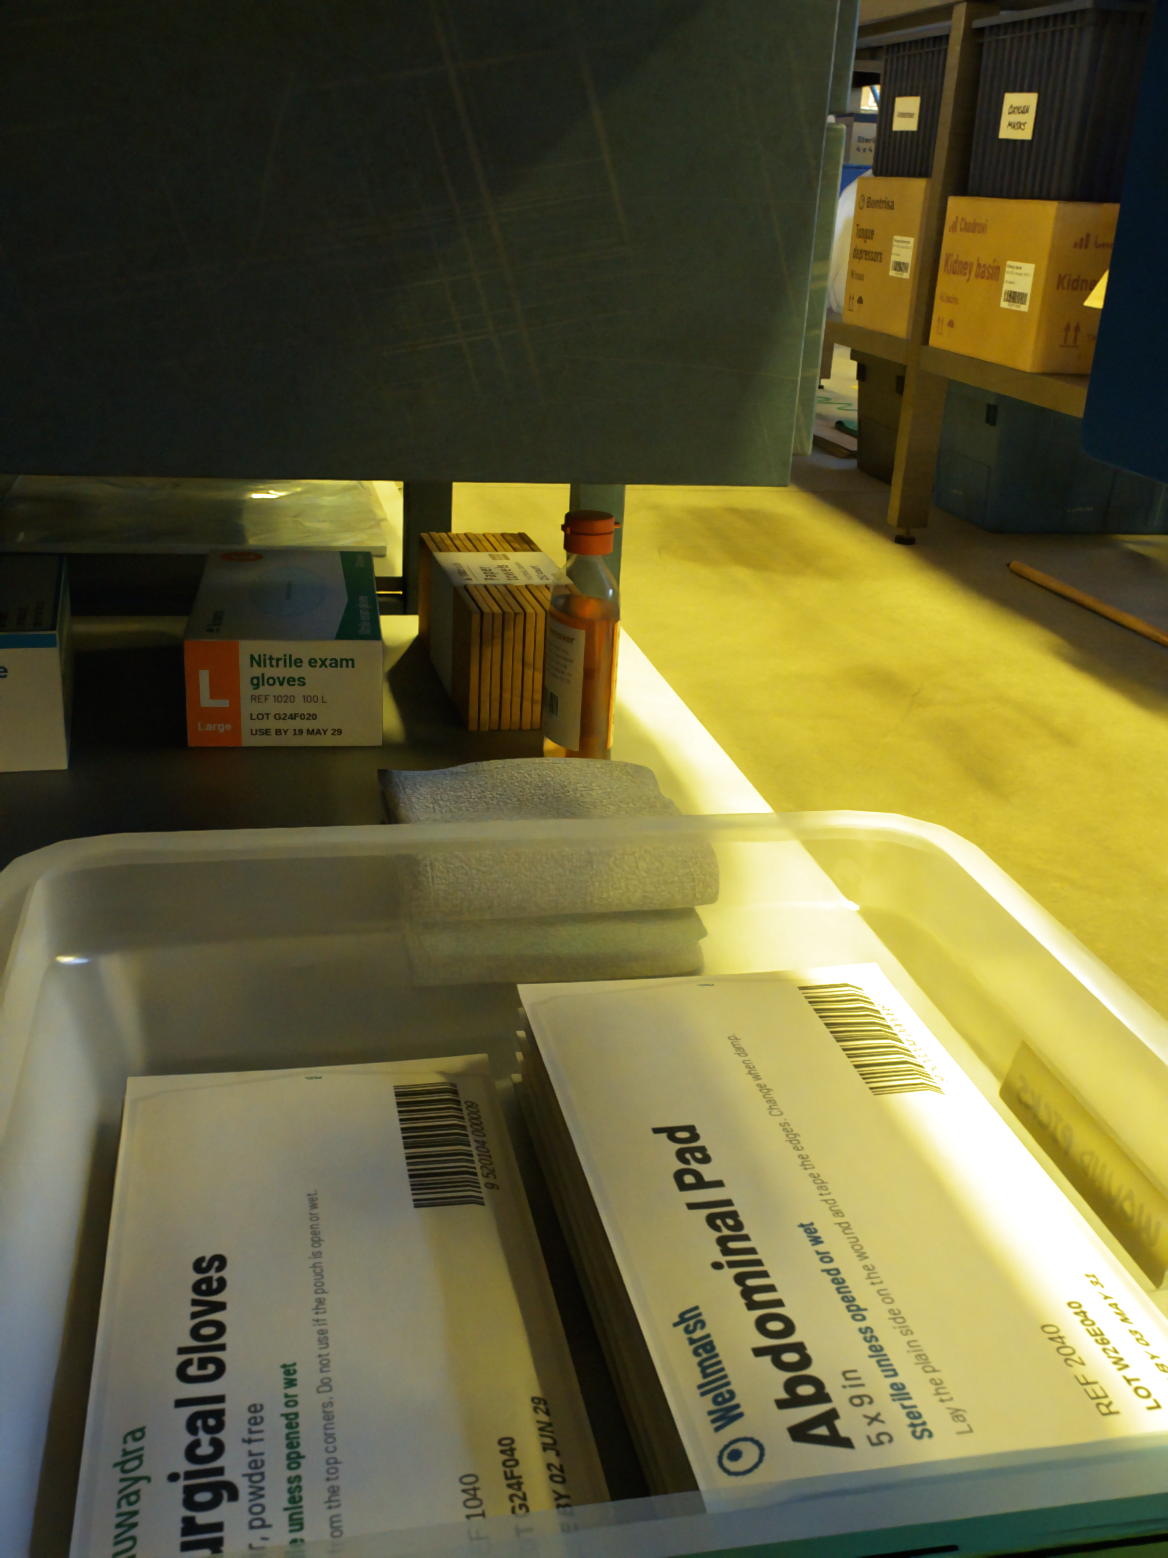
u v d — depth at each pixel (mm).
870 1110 525
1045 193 2576
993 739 2045
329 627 975
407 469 783
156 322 734
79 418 743
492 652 1000
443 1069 594
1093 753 2013
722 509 3409
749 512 3393
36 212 707
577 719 920
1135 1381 411
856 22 763
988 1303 436
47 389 735
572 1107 526
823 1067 549
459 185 739
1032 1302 438
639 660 1188
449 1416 425
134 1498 396
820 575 2870
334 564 1130
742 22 739
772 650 2385
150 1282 471
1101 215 2530
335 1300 465
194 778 914
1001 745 2024
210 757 947
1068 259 2546
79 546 1405
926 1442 387
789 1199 476
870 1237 461
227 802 882
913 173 3087
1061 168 2534
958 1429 392
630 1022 570
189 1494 396
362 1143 540
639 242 766
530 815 743
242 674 949
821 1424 391
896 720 2098
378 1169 526
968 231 2812
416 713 1044
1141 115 601
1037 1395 405
